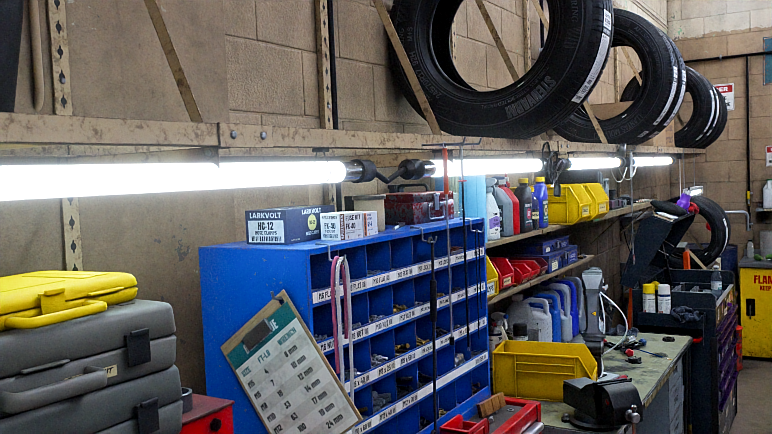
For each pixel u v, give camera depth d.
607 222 5.277
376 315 1.714
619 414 2.314
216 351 1.575
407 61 2.131
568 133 3.842
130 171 1.122
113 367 0.959
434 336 1.822
